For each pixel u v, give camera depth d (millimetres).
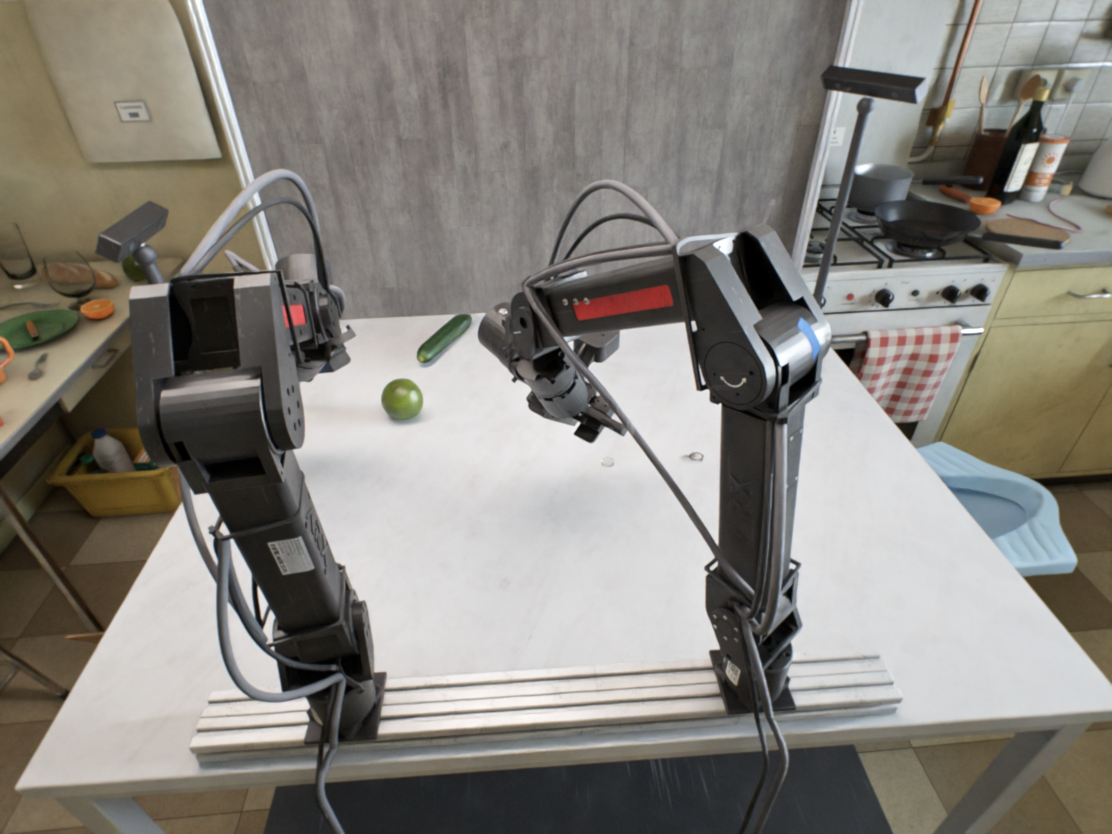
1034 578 1806
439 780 1183
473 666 706
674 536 856
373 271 1327
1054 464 1978
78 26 1530
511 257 1327
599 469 970
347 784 1181
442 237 1292
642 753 646
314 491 943
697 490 928
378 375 1201
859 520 873
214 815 1351
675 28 1097
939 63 1800
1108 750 1420
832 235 1132
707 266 426
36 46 1609
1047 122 1923
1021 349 1702
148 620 765
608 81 1140
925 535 848
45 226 1871
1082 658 698
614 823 1119
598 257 493
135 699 683
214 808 1362
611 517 887
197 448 391
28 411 1279
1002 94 1864
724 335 439
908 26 1684
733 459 504
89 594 1831
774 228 1324
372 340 1311
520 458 995
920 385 1618
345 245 1290
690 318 454
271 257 1276
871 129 1822
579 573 809
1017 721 654
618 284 523
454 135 1179
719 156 1230
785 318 451
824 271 1172
